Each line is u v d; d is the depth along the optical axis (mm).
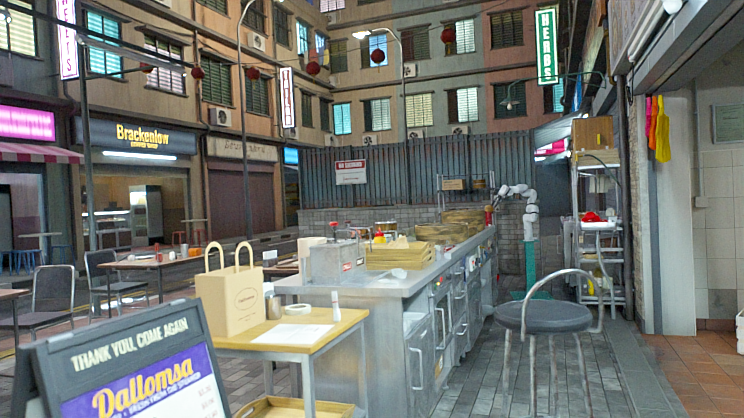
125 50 4527
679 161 3893
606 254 4768
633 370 3246
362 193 8078
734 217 3931
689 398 2786
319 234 8263
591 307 4989
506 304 1968
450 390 3074
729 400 2736
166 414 1398
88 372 1227
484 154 7363
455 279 3207
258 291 1994
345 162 8099
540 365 3430
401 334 2165
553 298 5423
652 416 2598
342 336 1943
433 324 2587
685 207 3890
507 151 7244
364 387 2128
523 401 2862
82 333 1231
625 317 4553
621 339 3910
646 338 3900
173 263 4489
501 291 6003
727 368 3199
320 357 2311
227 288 1807
